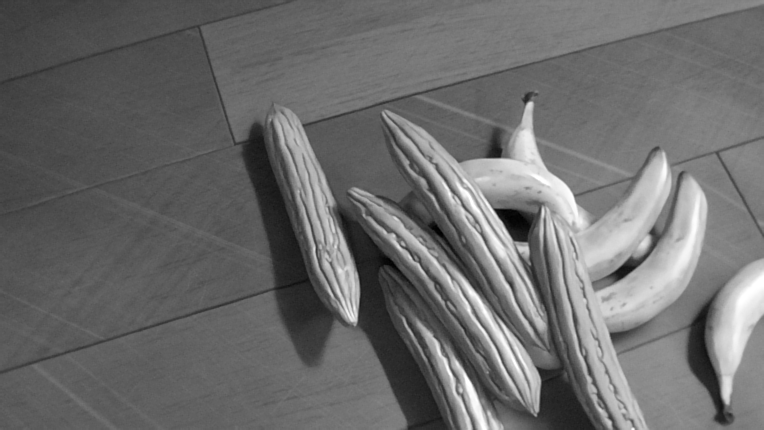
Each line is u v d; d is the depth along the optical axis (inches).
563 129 26.56
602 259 22.01
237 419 22.39
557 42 28.04
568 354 21.34
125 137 26.06
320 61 27.43
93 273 24.07
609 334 23.67
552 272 20.92
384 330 23.57
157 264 24.24
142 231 24.68
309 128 26.32
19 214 24.82
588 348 21.06
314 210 23.54
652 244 23.92
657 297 22.53
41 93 26.73
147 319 23.52
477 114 26.70
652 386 23.03
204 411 22.45
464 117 26.64
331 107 26.67
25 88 26.80
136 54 27.45
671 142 26.48
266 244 24.60
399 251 22.25
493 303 21.56
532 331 21.29
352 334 23.50
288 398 22.68
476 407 21.30
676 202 23.50
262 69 27.25
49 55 27.37
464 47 27.83
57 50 27.46
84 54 27.40
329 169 25.71
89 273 24.06
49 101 26.60
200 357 23.10
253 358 23.13
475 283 21.93
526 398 20.90
